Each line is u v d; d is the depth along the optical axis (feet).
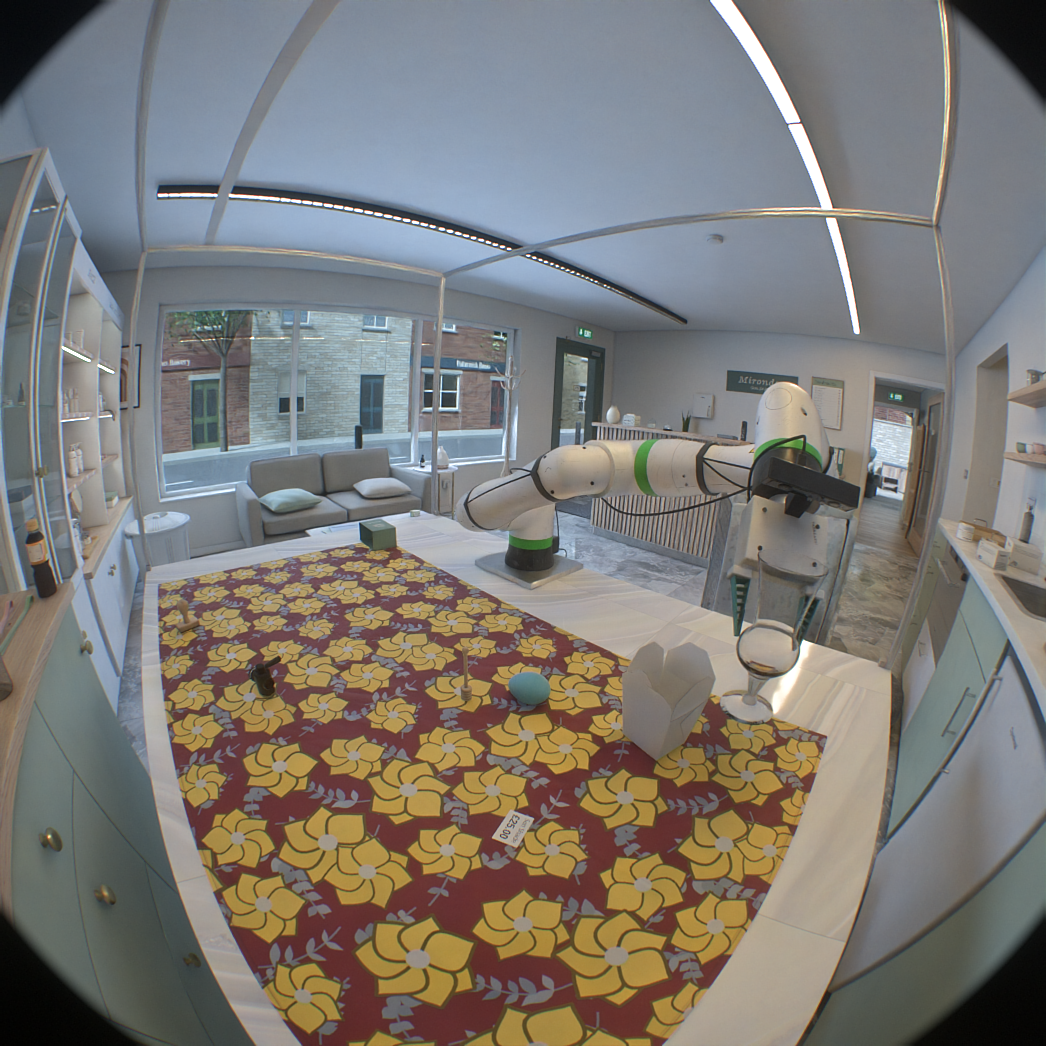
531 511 4.015
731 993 0.569
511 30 2.190
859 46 1.077
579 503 17.859
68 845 0.560
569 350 18.302
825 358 13.271
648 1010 0.580
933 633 3.890
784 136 3.158
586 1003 0.641
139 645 5.203
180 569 3.520
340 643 2.763
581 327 18.300
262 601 3.184
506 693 2.414
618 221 7.234
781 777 1.598
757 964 0.659
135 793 1.744
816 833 1.195
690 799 1.569
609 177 5.438
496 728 2.102
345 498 10.822
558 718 2.204
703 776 1.705
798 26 1.239
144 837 1.456
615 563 11.233
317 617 3.071
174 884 1.423
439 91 3.244
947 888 0.755
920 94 1.165
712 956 0.752
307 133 3.662
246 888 0.876
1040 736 0.731
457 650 2.846
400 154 4.727
